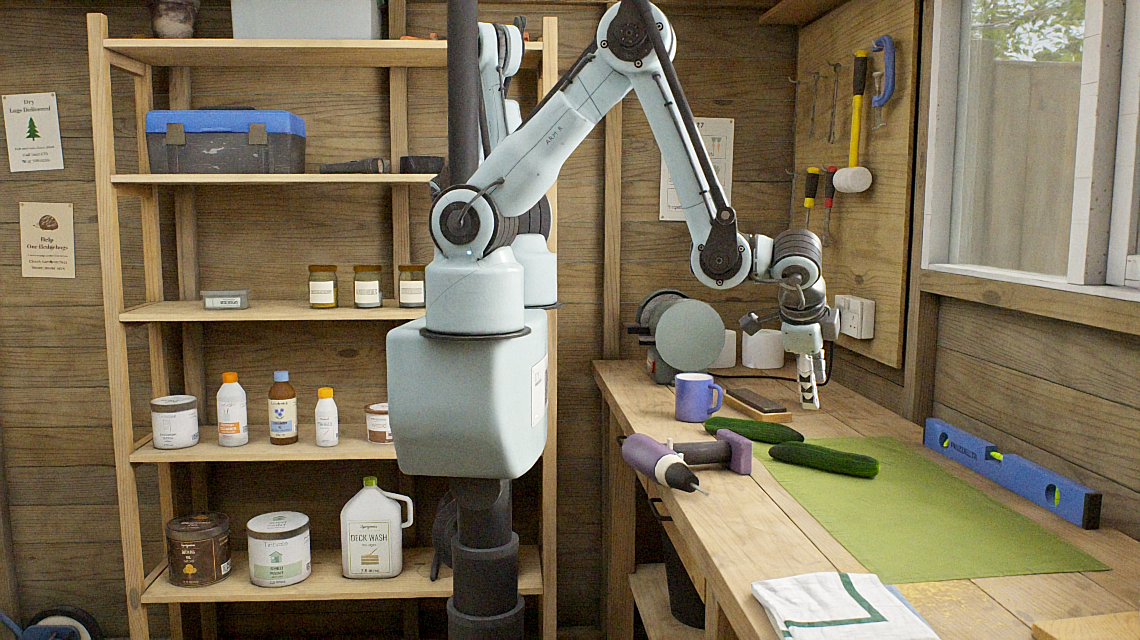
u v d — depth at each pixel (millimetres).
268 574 2260
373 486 2326
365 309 2205
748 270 1169
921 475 1427
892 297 1861
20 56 2320
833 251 2191
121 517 2171
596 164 2482
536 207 1607
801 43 2401
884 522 1214
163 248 2421
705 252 1156
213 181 2076
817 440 1646
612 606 2503
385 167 2307
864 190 1933
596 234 2510
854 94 1947
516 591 1556
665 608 2277
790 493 1340
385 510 2309
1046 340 1417
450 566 2310
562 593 2655
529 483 2598
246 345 2481
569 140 1222
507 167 1233
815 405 1322
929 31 1705
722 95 2482
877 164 1928
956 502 1295
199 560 2254
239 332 2470
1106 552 1103
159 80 2358
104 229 2071
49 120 2346
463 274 1237
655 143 2487
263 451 2197
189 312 2136
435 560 2410
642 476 1925
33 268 2398
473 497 1475
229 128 2108
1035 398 1448
